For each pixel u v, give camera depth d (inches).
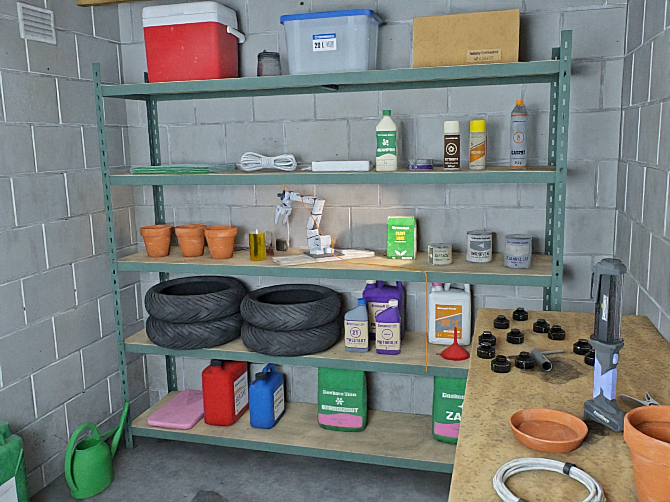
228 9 108.05
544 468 43.64
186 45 105.38
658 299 74.96
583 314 81.22
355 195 116.21
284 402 126.96
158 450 117.91
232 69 110.42
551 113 104.23
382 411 121.60
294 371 126.16
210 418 117.09
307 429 114.83
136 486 105.67
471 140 97.35
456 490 41.54
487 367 63.48
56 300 107.80
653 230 79.07
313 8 112.27
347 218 117.41
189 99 121.59
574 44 101.65
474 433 49.44
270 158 109.42
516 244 96.70
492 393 57.04
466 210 111.09
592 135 103.29
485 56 91.74
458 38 92.36
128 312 128.73
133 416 131.31
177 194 126.39
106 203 110.61
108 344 122.37
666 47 73.84
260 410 114.71
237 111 119.71
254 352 107.99
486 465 44.59
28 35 99.33
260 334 105.19
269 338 104.21
